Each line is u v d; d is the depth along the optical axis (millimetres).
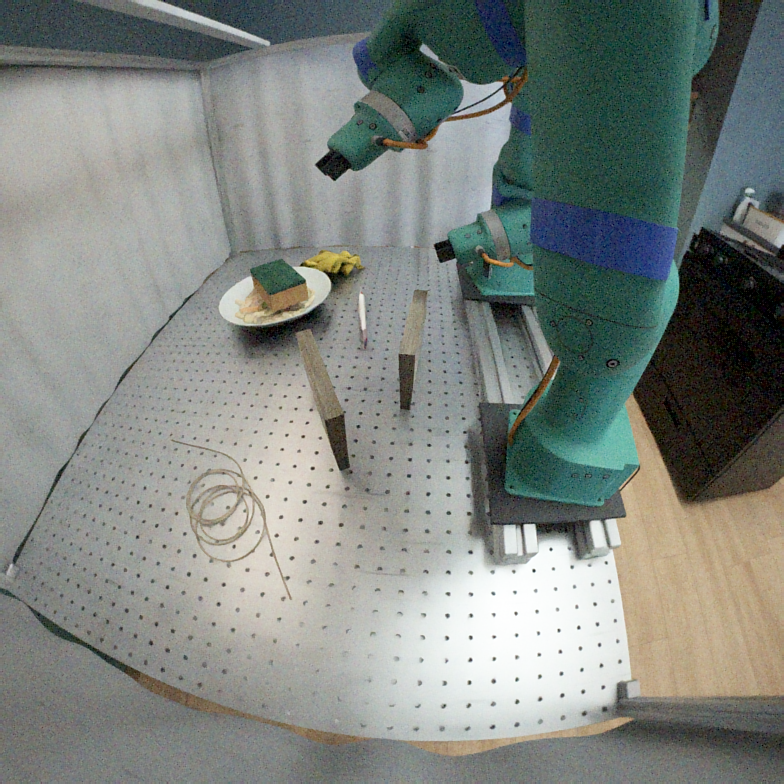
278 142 757
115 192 466
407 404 509
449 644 287
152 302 660
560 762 137
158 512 384
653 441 1286
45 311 368
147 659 244
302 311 675
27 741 55
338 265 788
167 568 330
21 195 270
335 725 223
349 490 423
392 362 595
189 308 759
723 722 101
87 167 376
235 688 241
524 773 132
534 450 334
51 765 51
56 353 401
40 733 64
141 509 384
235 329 680
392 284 796
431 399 533
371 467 448
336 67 603
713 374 910
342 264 813
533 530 336
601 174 108
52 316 383
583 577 324
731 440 799
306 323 684
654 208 102
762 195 1276
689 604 756
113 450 452
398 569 350
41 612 246
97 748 75
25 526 319
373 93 259
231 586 326
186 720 162
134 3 195
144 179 534
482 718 225
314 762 156
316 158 789
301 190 860
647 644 701
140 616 281
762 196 1281
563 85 95
